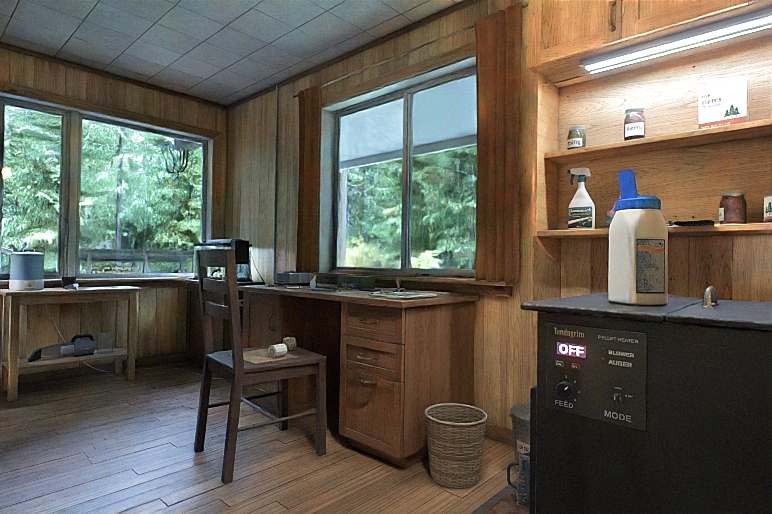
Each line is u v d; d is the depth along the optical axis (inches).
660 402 33.88
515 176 85.29
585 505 37.37
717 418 31.52
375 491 69.50
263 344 104.74
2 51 120.58
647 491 34.34
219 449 83.93
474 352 94.46
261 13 104.01
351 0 98.26
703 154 67.91
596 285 78.30
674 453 33.21
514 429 77.81
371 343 80.61
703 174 67.85
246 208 157.67
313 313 107.18
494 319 91.49
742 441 30.57
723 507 31.19
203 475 73.80
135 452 82.10
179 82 145.75
